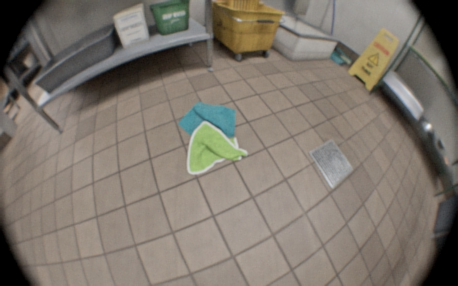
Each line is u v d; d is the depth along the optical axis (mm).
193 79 860
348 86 990
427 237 351
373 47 810
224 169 588
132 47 617
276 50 1134
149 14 780
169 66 941
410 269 288
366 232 454
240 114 732
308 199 539
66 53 550
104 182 526
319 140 682
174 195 528
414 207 481
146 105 745
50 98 446
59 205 438
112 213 469
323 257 422
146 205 501
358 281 346
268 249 448
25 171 472
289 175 587
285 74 948
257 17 693
